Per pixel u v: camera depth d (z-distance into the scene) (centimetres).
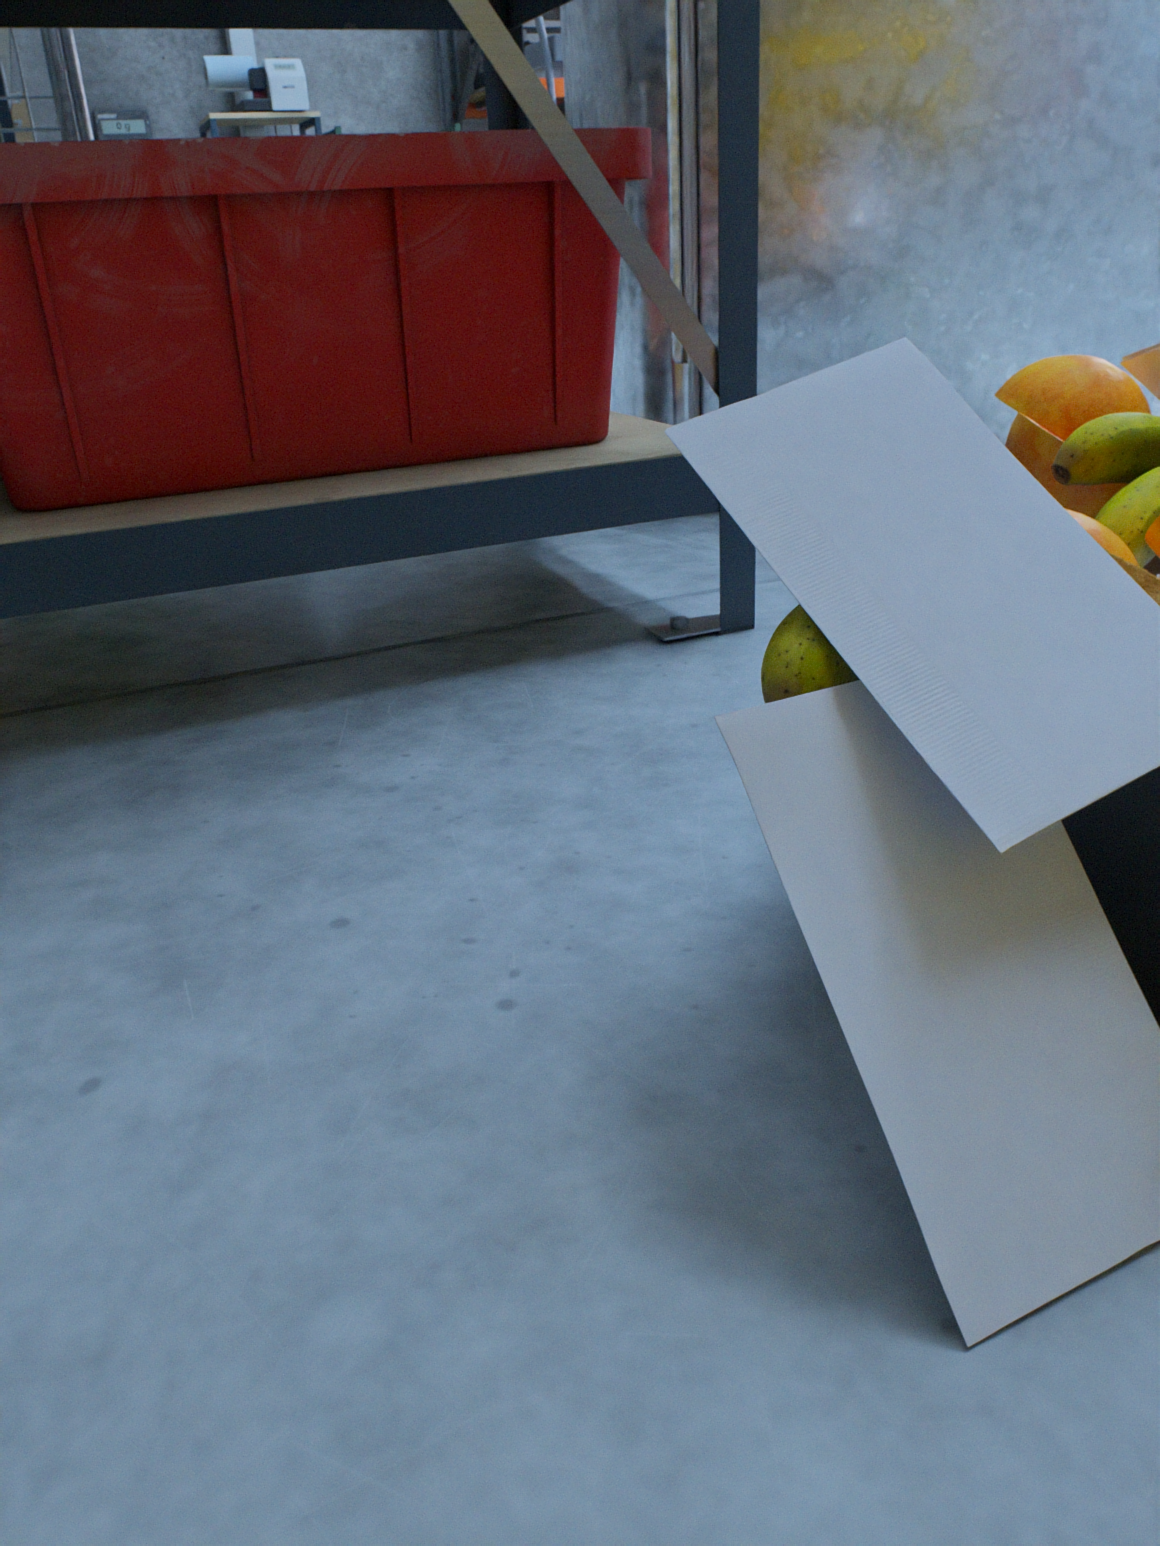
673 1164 46.0
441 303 93.7
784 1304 39.8
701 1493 34.0
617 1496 34.0
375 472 97.1
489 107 129.5
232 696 97.3
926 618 45.4
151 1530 33.9
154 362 87.4
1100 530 57.8
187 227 84.5
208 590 128.6
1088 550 47.4
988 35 129.9
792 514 47.6
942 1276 38.3
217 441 91.5
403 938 62.0
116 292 84.5
